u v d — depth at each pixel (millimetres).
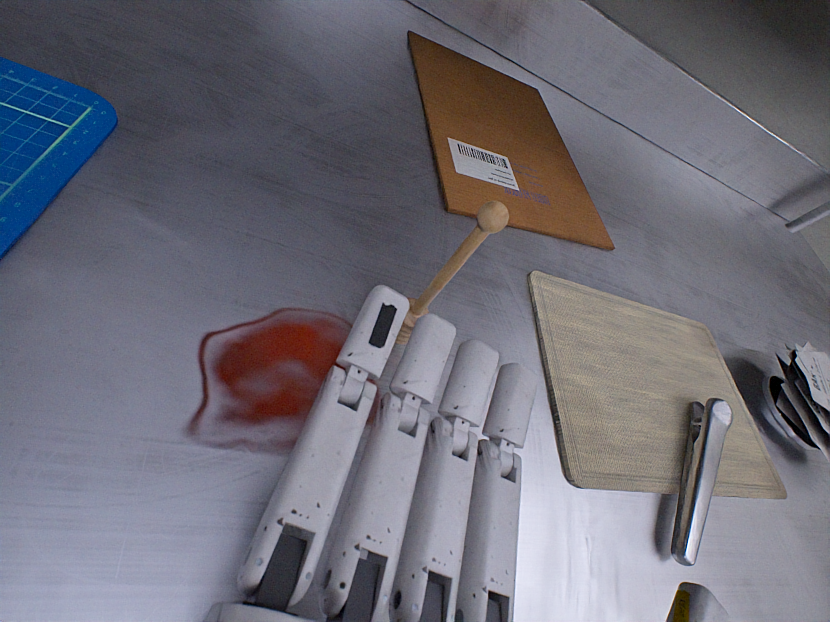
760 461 303
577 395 251
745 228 617
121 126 209
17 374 138
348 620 77
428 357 114
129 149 204
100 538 126
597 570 198
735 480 277
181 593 128
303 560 79
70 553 122
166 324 168
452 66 427
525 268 304
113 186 190
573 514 209
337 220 243
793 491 308
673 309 375
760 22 498
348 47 359
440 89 386
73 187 181
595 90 563
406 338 209
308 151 264
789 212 748
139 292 170
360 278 227
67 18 231
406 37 426
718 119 591
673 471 254
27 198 167
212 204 209
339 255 229
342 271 224
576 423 238
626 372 286
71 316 154
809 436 329
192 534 137
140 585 125
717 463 253
